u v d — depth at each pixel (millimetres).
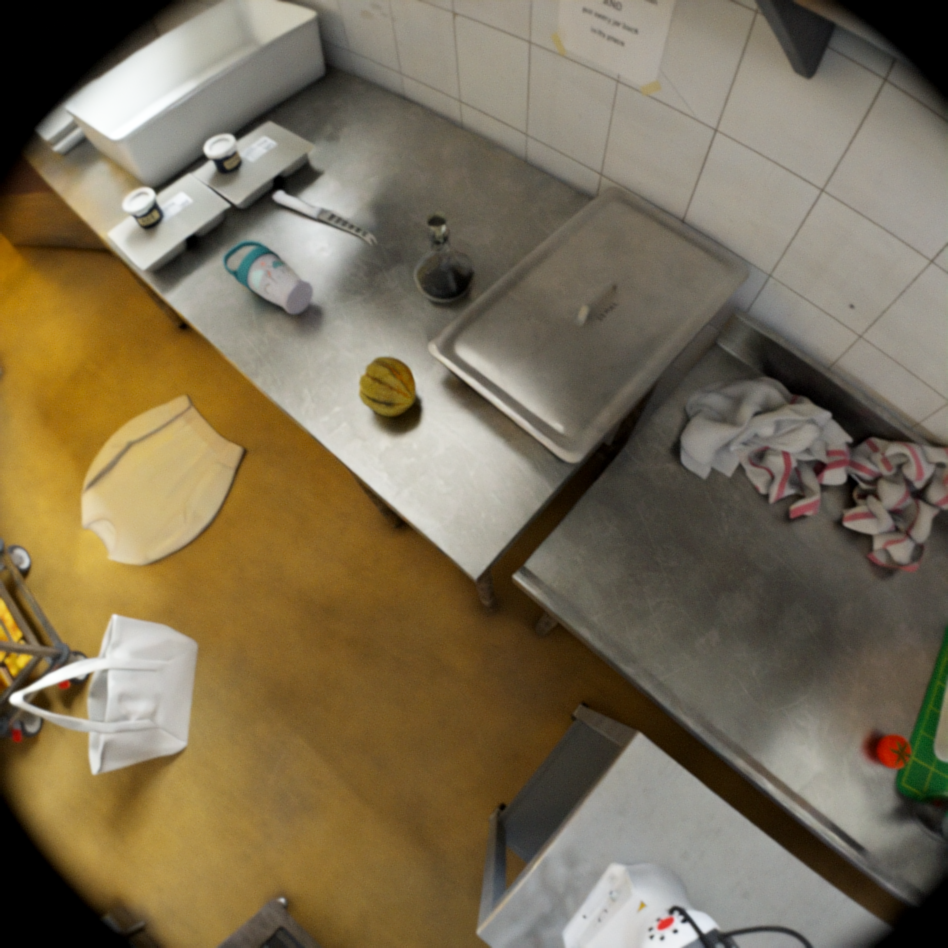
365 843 1532
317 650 1740
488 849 1193
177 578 1824
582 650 1738
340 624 1770
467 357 845
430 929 1444
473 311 874
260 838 1531
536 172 1086
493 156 1105
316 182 1084
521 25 853
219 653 1734
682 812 841
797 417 888
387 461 852
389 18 1027
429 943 1429
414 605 1792
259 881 1484
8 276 2377
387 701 1684
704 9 638
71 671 1234
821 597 908
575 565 932
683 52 713
